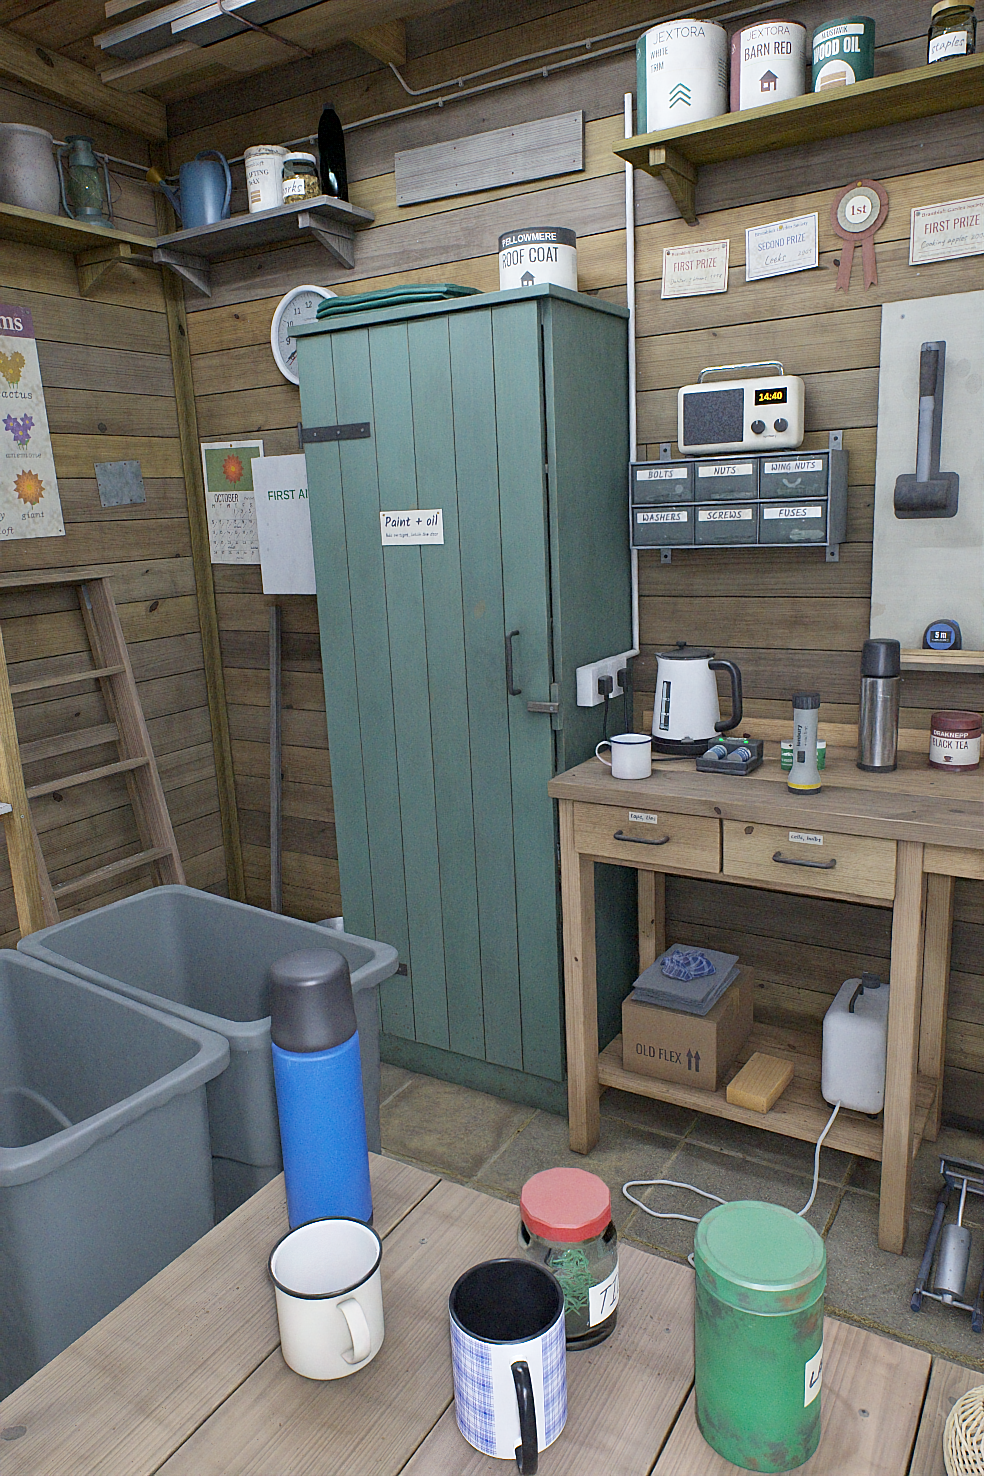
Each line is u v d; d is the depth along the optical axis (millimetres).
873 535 2183
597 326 2227
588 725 2345
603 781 2102
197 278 2935
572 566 2215
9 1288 1024
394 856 2547
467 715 2343
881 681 2024
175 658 3169
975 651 2023
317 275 2778
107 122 2819
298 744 3185
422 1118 2491
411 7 2061
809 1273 670
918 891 1809
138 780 2890
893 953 1856
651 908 2559
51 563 2778
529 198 2421
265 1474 708
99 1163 1025
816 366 2171
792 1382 678
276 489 2841
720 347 2265
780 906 2472
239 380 2997
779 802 1905
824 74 1908
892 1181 1950
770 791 1977
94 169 2682
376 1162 1039
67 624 2835
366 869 2605
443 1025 2583
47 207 2499
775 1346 669
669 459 2375
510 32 2360
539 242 2177
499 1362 691
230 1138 1243
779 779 2057
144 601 3053
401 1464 711
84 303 2802
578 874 2171
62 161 2713
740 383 2157
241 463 3056
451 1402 762
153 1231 1090
